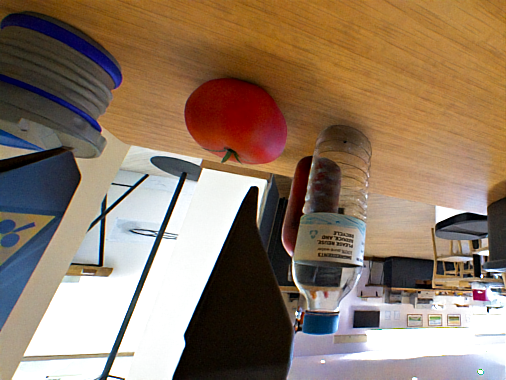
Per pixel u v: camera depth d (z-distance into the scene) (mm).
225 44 134
